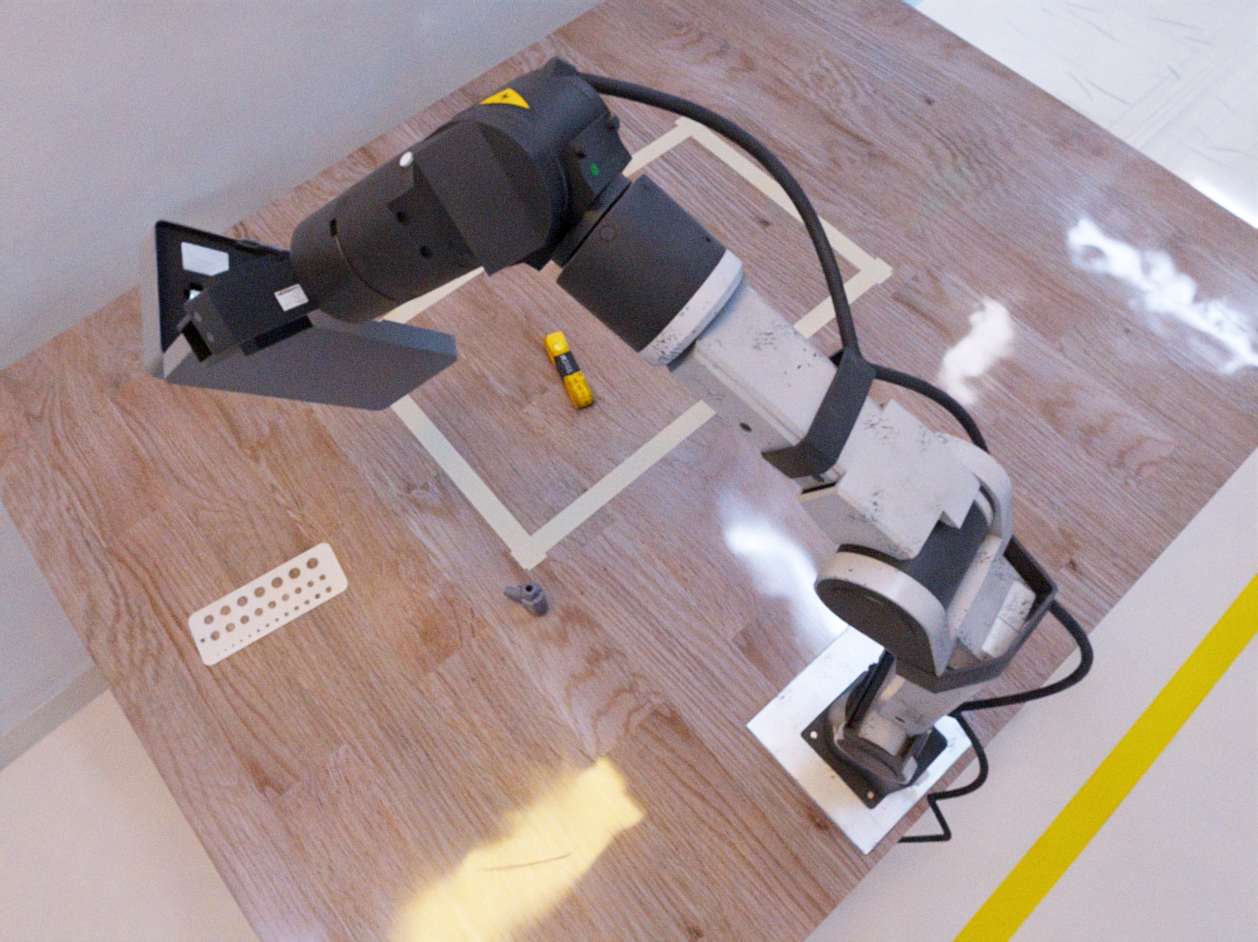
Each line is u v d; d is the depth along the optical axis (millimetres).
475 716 775
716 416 900
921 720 534
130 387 938
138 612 826
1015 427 885
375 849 729
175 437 909
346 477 882
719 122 352
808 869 713
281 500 873
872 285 967
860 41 1140
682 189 1036
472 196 303
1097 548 826
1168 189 1016
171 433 911
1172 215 999
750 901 704
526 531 851
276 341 381
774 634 799
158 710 785
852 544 385
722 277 325
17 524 870
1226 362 911
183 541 857
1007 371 914
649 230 317
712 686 780
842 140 1063
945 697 474
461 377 930
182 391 933
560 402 913
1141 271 965
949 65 1116
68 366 953
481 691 784
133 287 998
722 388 344
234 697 788
